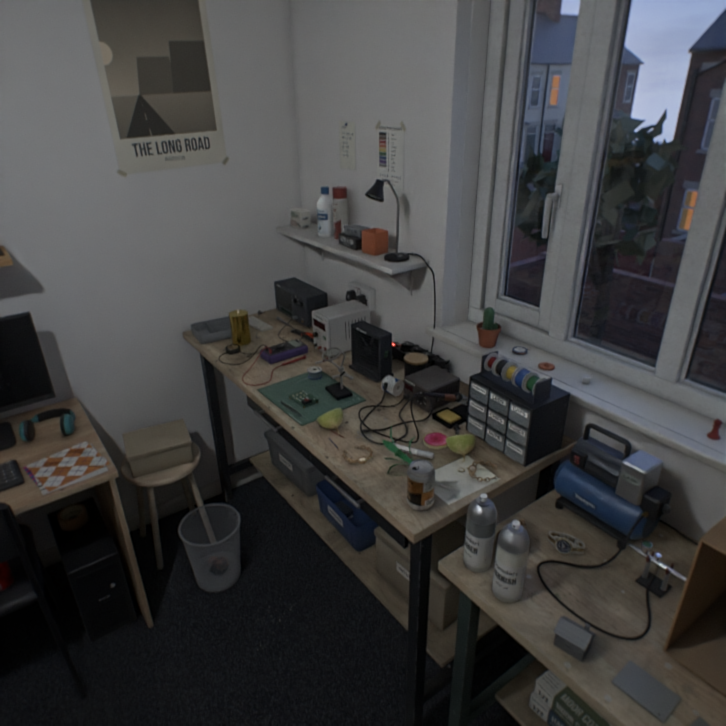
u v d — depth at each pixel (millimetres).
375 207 2108
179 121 2110
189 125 2136
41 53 1799
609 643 1149
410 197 1935
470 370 1930
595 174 1526
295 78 2303
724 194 1273
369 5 1840
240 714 1833
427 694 1701
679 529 1450
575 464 1431
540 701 1596
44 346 2112
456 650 1499
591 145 1494
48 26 1785
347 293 2317
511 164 1748
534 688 1689
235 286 2488
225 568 2237
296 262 2629
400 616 1925
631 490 1328
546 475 1673
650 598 1246
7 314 2003
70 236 2033
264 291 2583
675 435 1372
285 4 2189
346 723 1801
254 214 2421
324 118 2216
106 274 2152
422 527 1317
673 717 1014
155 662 2005
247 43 2157
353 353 2035
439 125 1737
